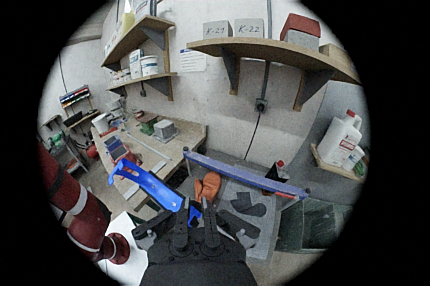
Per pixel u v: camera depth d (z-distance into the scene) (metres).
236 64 0.430
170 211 0.104
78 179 1.020
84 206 0.127
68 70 0.591
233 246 0.053
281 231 0.575
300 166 0.526
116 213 0.818
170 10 0.350
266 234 0.289
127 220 0.400
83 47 0.627
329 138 0.265
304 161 0.494
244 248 0.050
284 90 0.395
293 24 0.099
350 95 0.150
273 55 0.240
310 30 0.080
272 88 0.426
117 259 0.172
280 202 0.409
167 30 0.460
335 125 0.227
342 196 0.315
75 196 0.108
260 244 0.256
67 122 0.803
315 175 0.471
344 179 0.293
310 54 0.116
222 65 0.490
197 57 0.519
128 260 0.201
